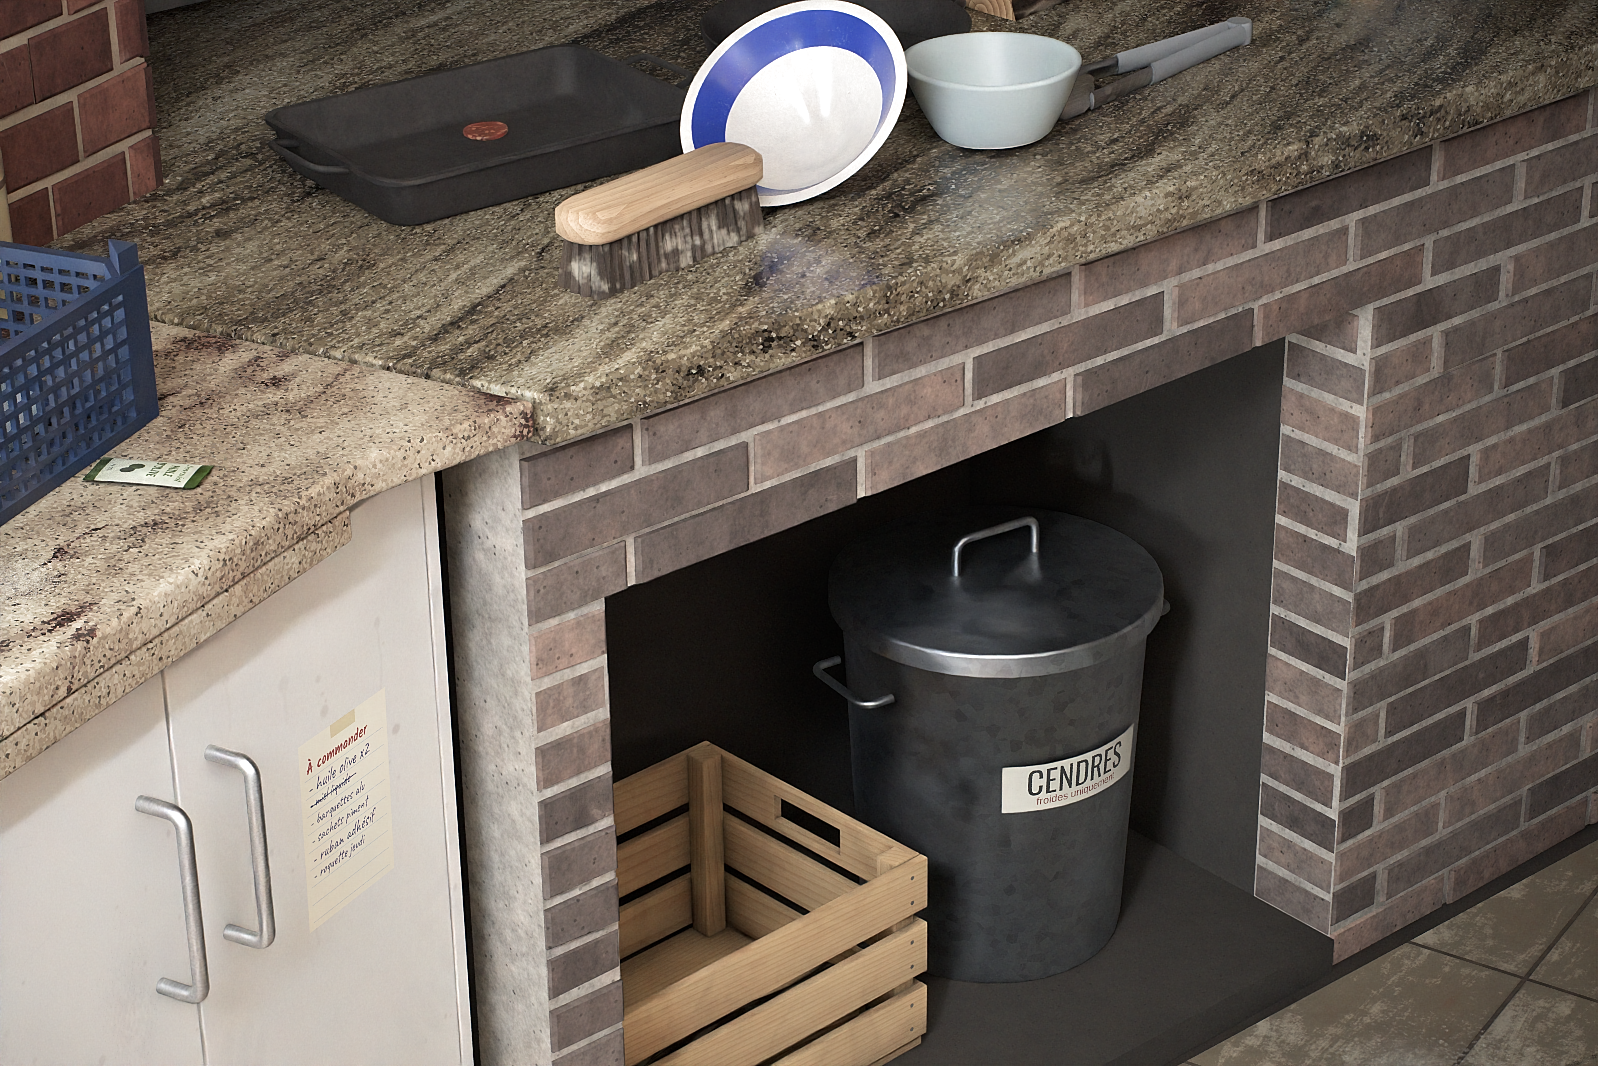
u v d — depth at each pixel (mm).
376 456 2237
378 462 2238
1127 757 3153
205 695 2185
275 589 2174
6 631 2015
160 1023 2214
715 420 2484
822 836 3446
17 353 2128
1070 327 2711
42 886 2070
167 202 2675
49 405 2182
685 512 2491
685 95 2758
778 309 2457
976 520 3232
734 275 2518
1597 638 3404
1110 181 2691
